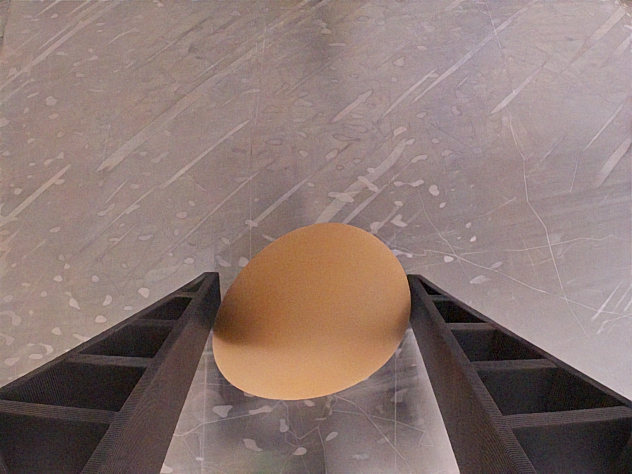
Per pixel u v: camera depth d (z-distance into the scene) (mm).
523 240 140
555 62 162
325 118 153
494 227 141
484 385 73
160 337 88
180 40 164
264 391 101
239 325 97
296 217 142
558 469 61
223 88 157
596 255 139
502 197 145
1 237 140
